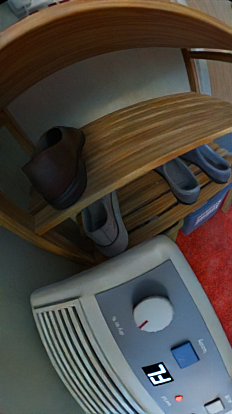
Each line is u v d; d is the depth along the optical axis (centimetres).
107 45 10.9
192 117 19.9
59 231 44.0
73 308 11.0
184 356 5.2
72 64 18.3
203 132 16.7
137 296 10.2
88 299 11.3
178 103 25.4
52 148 12.3
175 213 33.2
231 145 65.2
